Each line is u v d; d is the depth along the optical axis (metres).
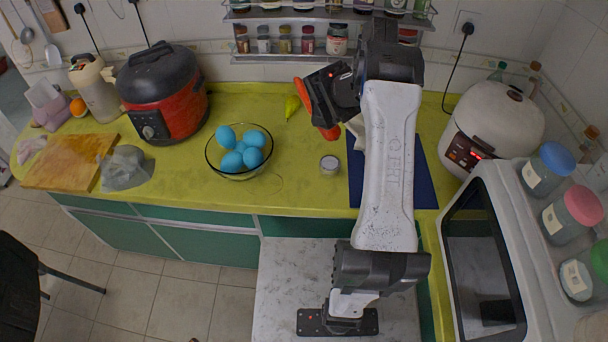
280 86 1.060
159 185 0.798
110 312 1.166
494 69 0.920
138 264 1.353
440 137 0.927
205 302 1.243
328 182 0.806
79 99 0.984
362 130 0.931
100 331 1.095
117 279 1.287
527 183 0.403
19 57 0.943
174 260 1.382
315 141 0.913
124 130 0.966
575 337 0.249
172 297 1.249
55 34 0.873
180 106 0.813
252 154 0.760
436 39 0.865
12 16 0.783
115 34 0.897
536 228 0.360
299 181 0.809
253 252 1.100
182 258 1.270
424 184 0.791
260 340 0.581
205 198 0.770
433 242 0.674
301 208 0.751
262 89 1.075
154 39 0.921
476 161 0.694
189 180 0.811
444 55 0.909
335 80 0.440
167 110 0.790
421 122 0.978
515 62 0.880
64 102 0.977
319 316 0.611
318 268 0.701
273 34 0.907
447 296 0.579
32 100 0.853
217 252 1.142
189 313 1.202
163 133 0.824
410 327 0.591
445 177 0.812
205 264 1.375
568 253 0.333
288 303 0.641
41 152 0.864
